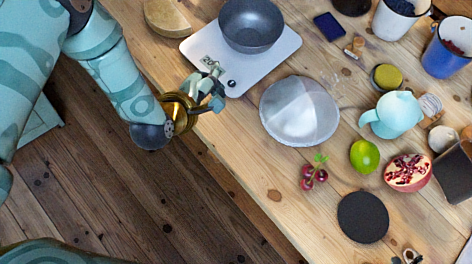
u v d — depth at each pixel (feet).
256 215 4.454
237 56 2.933
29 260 0.745
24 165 5.200
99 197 5.112
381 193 2.654
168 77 2.885
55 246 0.815
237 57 2.930
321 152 2.741
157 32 3.013
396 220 2.586
